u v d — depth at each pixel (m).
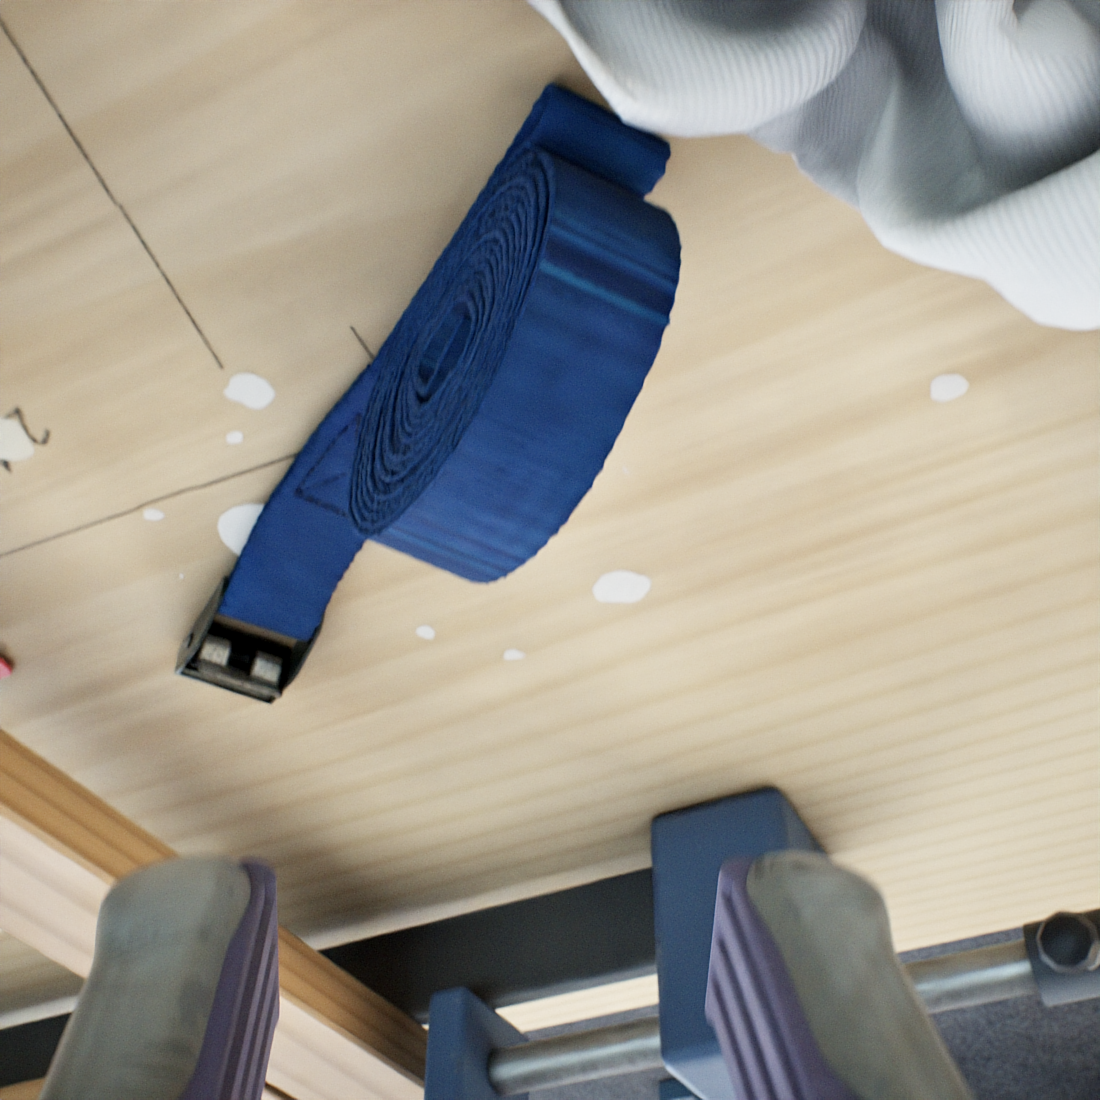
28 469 0.329
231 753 0.418
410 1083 0.457
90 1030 0.096
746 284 0.288
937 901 0.485
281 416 0.316
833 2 0.214
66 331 0.298
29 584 0.360
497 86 0.255
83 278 0.288
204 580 0.359
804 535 0.345
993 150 0.223
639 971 0.440
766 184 0.270
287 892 0.482
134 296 0.291
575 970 0.449
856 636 0.375
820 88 0.221
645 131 0.255
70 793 0.354
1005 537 0.345
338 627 0.373
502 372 0.224
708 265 0.284
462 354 0.243
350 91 0.256
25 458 0.326
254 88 0.255
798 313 0.293
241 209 0.275
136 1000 0.098
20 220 0.277
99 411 0.315
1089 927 0.333
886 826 0.448
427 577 0.357
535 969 0.456
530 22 0.246
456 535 0.247
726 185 0.270
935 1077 0.096
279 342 0.300
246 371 0.306
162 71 0.253
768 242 0.280
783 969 0.106
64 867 0.352
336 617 0.370
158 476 0.331
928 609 0.366
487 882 0.476
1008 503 0.336
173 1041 0.094
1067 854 0.461
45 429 0.319
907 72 0.231
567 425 0.232
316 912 0.493
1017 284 0.224
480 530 0.245
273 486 0.333
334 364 0.304
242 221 0.277
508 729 0.408
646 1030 0.421
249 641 0.375
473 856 0.463
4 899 0.364
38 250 0.282
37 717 0.405
